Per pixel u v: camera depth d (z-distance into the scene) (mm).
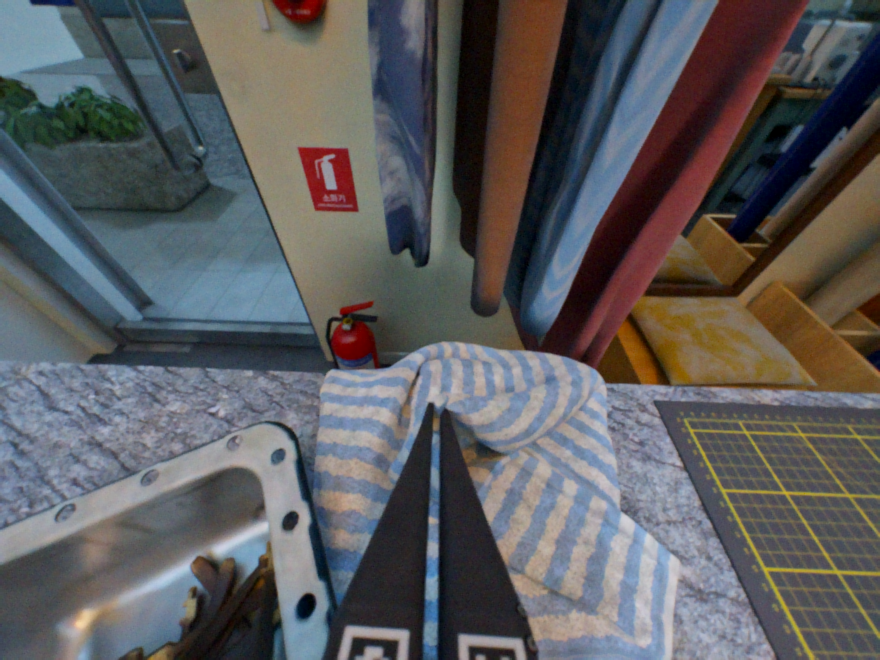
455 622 72
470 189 407
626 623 186
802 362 894
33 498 242
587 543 212
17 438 273
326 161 757
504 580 82
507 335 1217
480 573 83
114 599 202
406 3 175
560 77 358
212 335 1374
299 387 312
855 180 760
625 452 275
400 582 79
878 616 204
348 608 73
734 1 234
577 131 258
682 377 778
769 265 947
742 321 854
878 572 219
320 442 250
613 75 213
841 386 807
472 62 378
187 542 215
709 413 298
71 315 1224
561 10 193
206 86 714
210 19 581
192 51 669
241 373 321
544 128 397
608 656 189
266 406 297
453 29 582
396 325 1191
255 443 192
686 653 193
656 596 204
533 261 377
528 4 185
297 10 546
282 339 1382
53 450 267
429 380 276
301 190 814
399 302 1102
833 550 227
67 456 264
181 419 287
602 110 229
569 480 236
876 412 302
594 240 433
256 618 187
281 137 724
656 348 850
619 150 223
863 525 238
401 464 212
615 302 396
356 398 269
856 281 815
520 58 204
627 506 246
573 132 294
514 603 77
